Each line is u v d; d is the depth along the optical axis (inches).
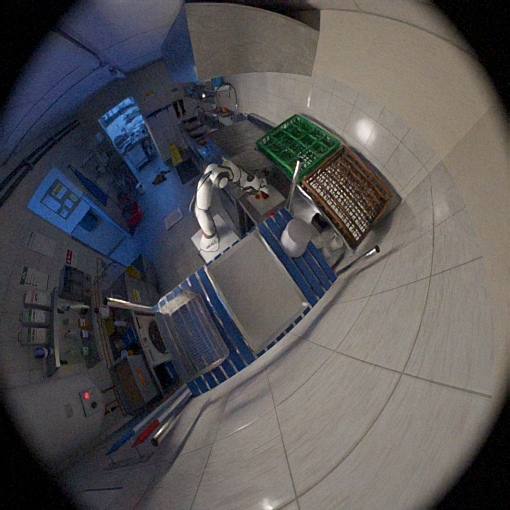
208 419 11.76
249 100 49.42
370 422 2.79
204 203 34.62
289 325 20.16
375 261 17.49
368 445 2.01
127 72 32.44
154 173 125.73
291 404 8.08
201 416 13.18
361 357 6.92
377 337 6.94
